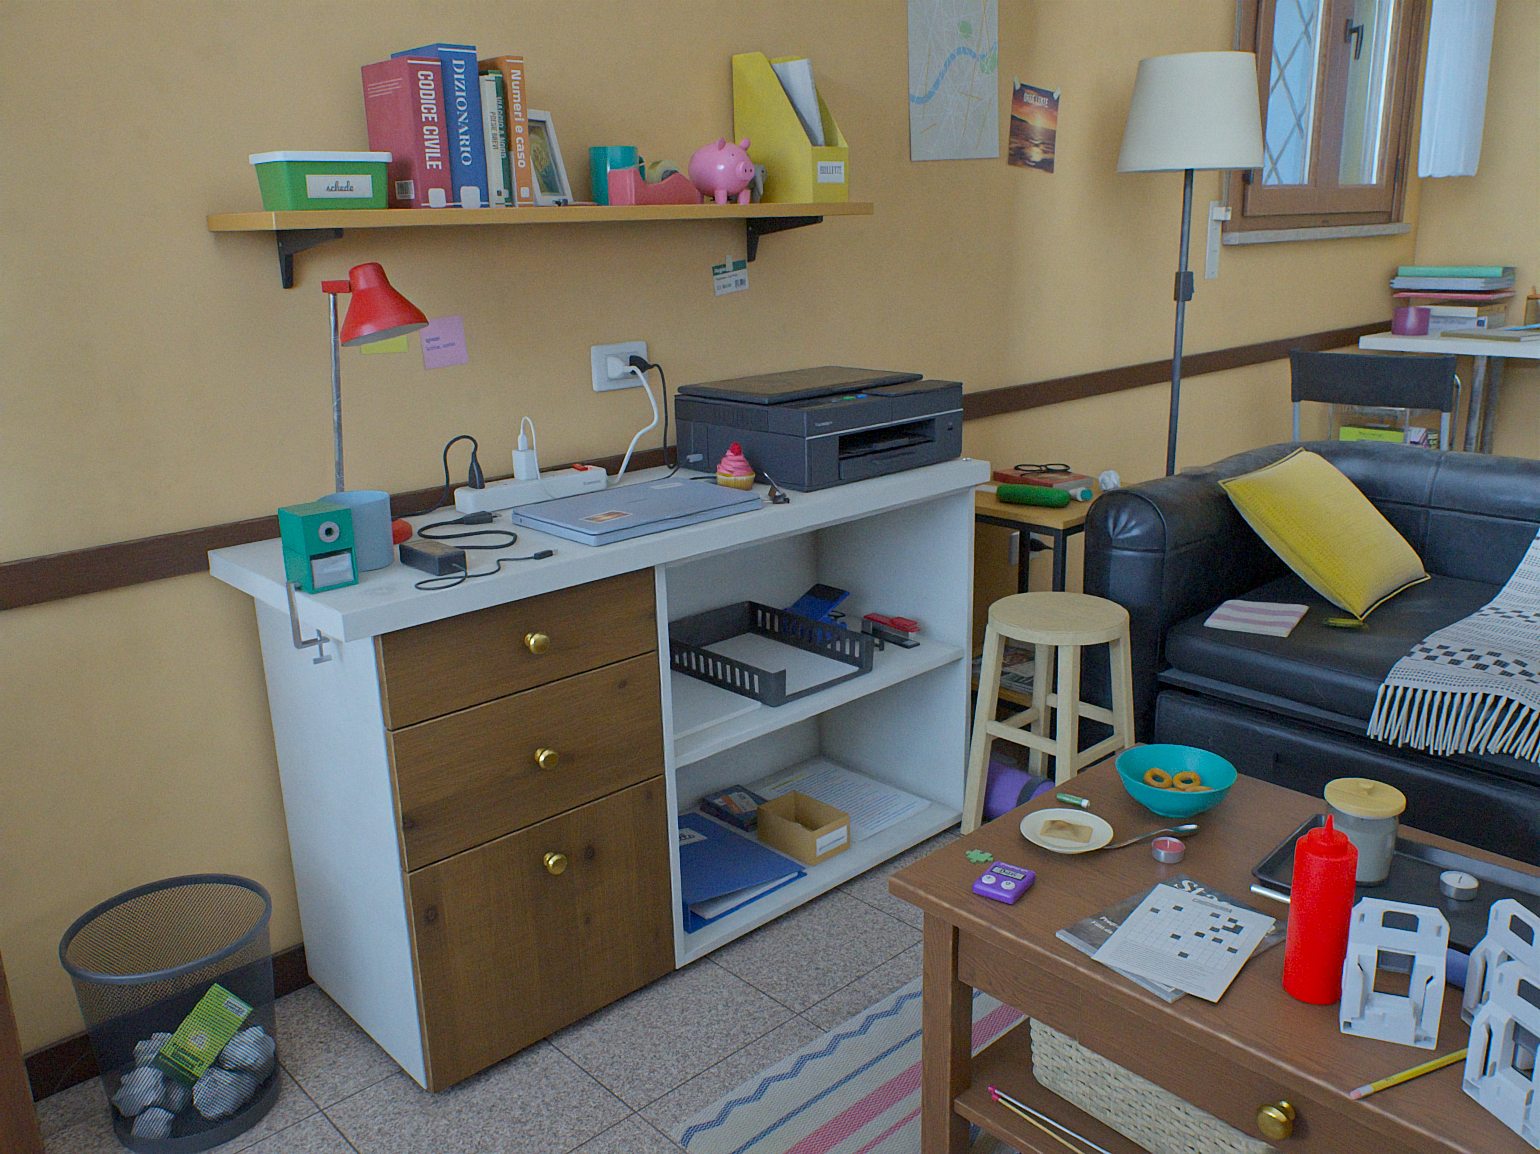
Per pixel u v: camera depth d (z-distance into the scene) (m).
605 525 1.775
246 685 1.879
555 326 2.129
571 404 2.180
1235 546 2.559
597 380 2.197
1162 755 1.686
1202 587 2.498
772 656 2.346
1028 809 1.636
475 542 1.796
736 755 2.588
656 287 2.257
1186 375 3.549
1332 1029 1.184
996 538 3.102
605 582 1.771
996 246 2.891
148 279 1.684
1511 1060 1.071
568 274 2.127
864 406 2.107
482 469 2.084
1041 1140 1.462
